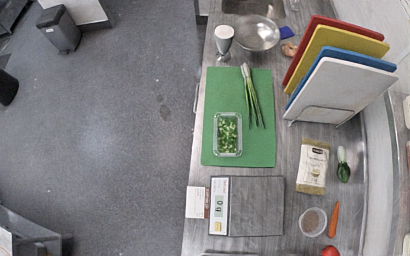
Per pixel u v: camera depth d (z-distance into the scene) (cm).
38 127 202.2
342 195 84.3
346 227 79.4
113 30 235.0
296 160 90.8
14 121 207.5
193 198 88.3
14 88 215.1
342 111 80.4
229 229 77.9
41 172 186.2
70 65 224.1
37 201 176.6
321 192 83.4
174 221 169.3
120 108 202.1
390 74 50.8
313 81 63.7
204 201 87.7
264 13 150.8
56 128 200.2
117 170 184.2
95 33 236.5
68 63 225.4
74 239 165.0
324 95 70.8
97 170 184.9
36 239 115.5
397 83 60.0
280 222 77.3
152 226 168.5
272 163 89.8
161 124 195.0
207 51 109.6
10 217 147.9
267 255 79.2
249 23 110.6
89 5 196.6
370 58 52.7
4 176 185.9
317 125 94.9
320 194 83.2
